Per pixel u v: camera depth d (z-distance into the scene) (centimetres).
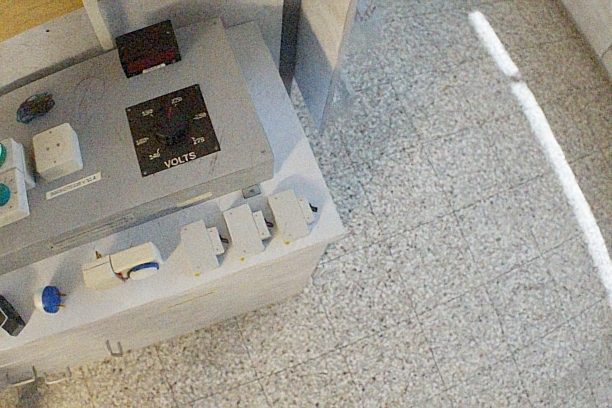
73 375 149.9
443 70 200.5
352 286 168.7
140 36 73.5
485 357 164.2
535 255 177.9
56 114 73.5
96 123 73.6
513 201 184.2
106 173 71.1
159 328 116.9
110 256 69.8
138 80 76.5
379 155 185.0
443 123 192.1
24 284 73.0
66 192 69.6
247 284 100.7
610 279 177.5
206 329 159.9
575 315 171.5
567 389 161.9
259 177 79.4
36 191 69.2
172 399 151.3
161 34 73.9
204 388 153.6
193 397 152.2
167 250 77.4
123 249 76.7
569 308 172.2
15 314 69.4
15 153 63.8
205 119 75.2
